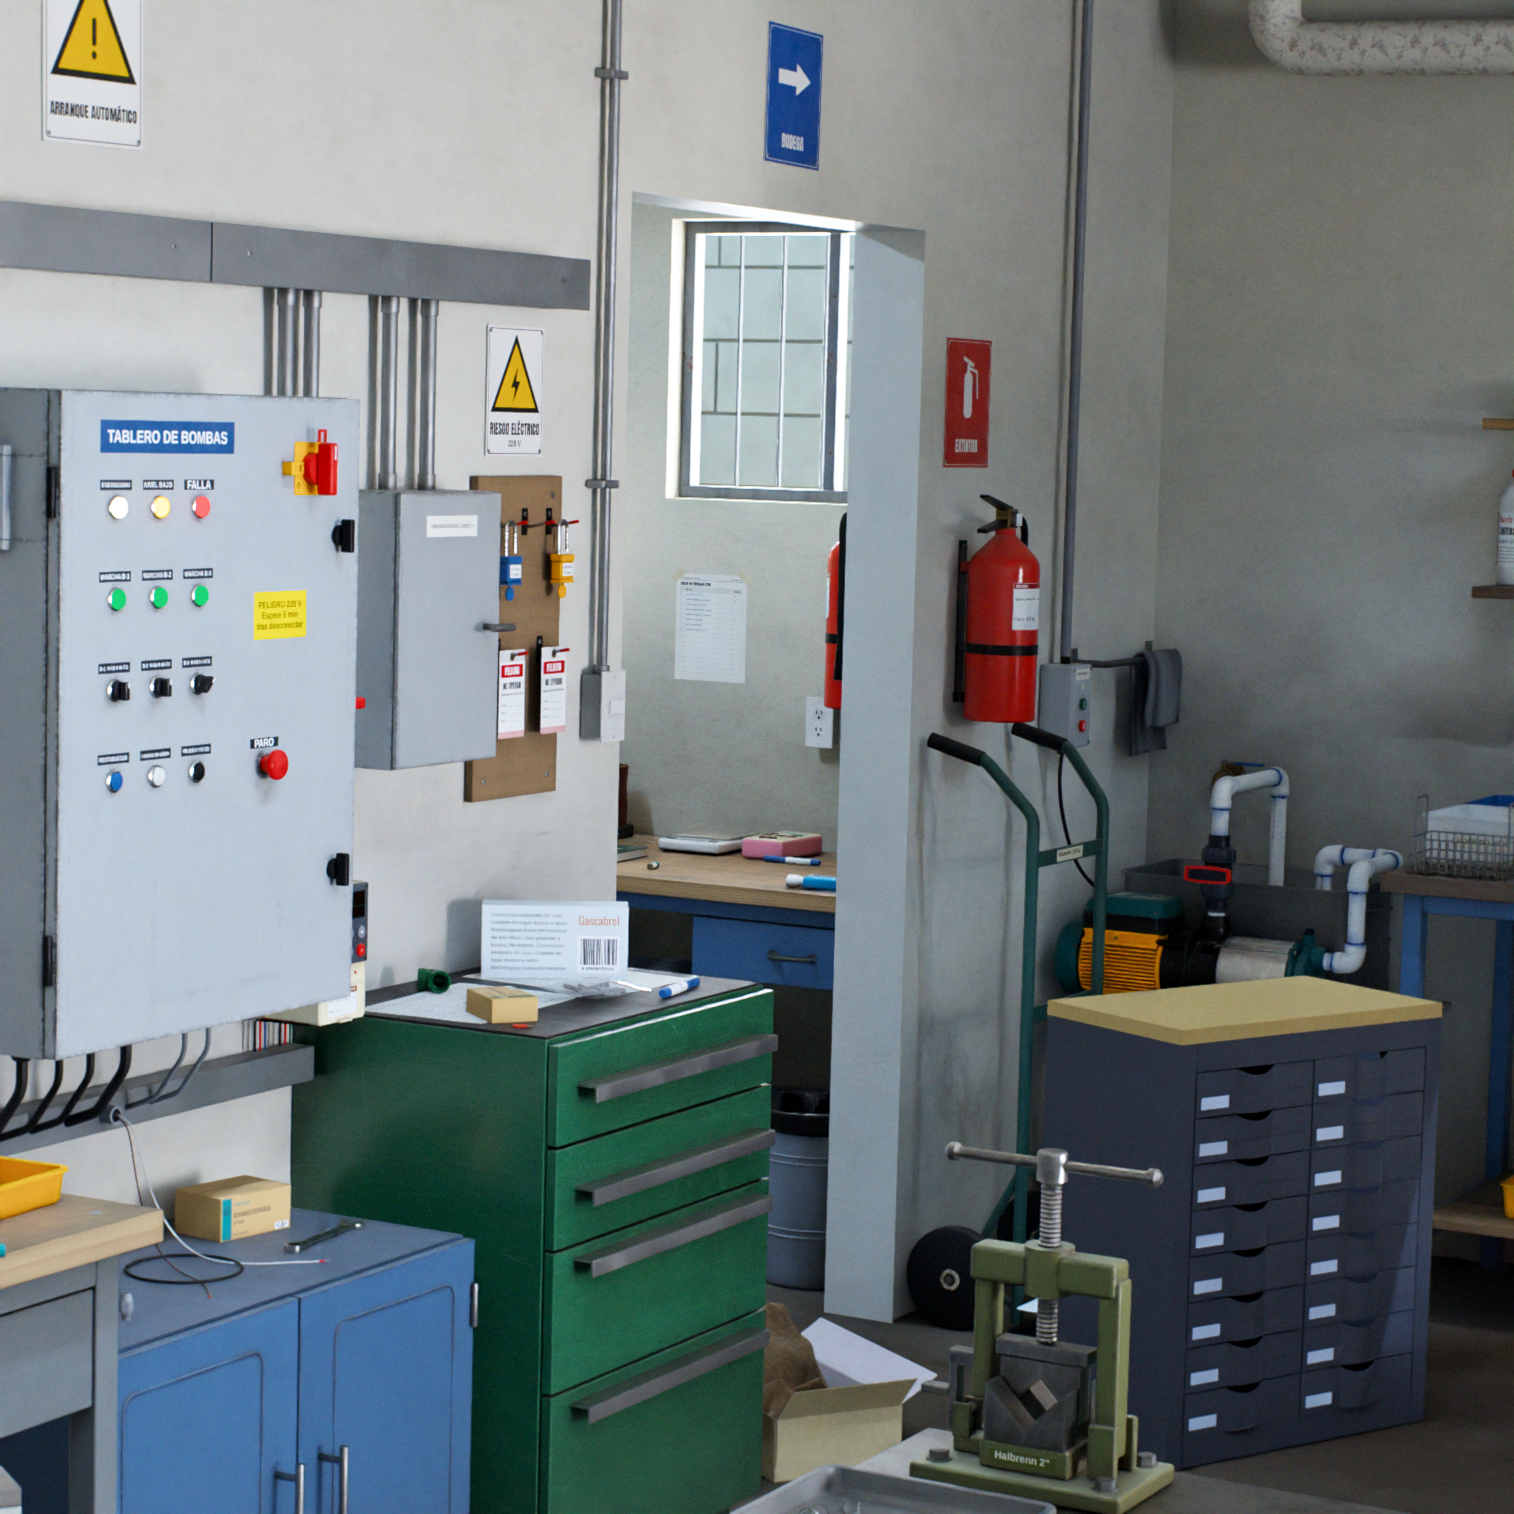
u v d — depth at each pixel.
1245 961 7.157
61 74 4.541
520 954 5.414
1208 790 7.778
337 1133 5.095
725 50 6.010
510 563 5.442
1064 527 7.296
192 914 4.457
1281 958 7.127
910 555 6.774
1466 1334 6.940
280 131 4.953
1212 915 7.236
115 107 4.637
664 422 8.381
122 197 4.666
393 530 5.084
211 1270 4.613
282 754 4.553
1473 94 7.384
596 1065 4.994
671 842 8.128
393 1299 4.680
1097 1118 6.064
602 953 5.421
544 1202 4.936
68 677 4.218
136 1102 4.709
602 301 5.723
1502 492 7.413
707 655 8.367
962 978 7.079
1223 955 7.183
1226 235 7.668
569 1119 4.941
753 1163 5.419
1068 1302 6.142
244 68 4.872
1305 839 7.677
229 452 4.458
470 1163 4.986
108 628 4.277
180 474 4.376
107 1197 4.782
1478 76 7.376
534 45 5.498
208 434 4.418
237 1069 4.929
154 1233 3.876
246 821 4.542
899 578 6.789
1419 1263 6.271
